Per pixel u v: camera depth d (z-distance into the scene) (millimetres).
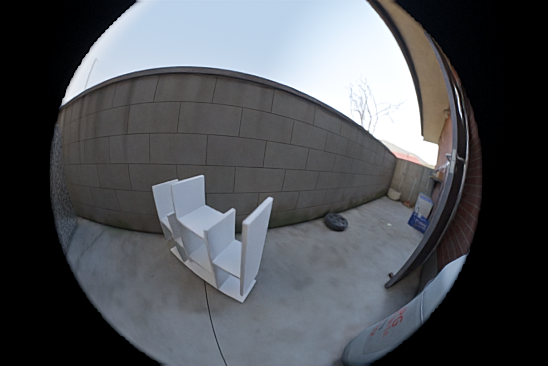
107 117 326
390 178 2503
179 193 423
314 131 975
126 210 558
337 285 542
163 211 564
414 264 320
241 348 172
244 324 311
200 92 587
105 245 311
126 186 532
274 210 1067
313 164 1077
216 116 675
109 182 448
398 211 1653
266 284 574
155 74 414
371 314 244
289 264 742
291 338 238
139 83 381
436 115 715
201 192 541
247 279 392
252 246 342
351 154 1280
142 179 584
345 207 1599
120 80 279
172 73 465
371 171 1677
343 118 1067
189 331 186
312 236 1062
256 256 424
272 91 746
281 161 942
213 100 635
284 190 1039
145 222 652
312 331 264
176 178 688
